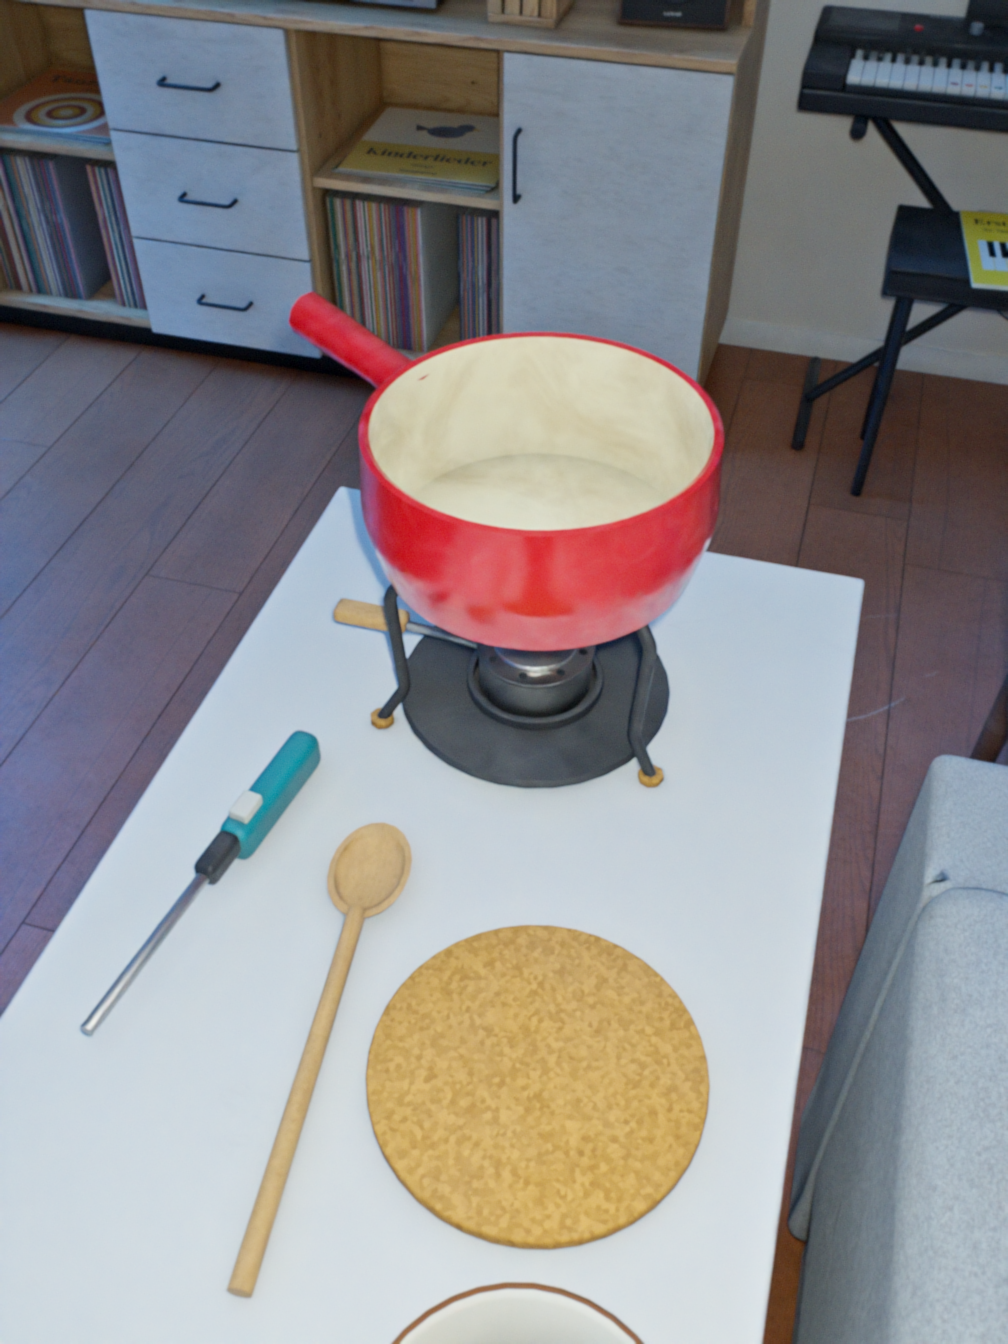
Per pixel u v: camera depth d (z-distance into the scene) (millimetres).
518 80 2187
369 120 2652
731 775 869
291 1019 736
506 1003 730
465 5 2265
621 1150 668
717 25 2157
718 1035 728
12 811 1927
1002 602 2266
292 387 2774
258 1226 639
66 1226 652
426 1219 654
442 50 2618
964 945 881
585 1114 682
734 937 776
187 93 2376
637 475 870
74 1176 670
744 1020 735
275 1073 712
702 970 759
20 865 1854
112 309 2818
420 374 818
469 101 2674
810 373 2765
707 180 2212
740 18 2214
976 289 2128
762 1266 637
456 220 2707
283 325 2671
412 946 771
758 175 2632
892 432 2649
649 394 833
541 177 2293
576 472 875
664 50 2102
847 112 2156
